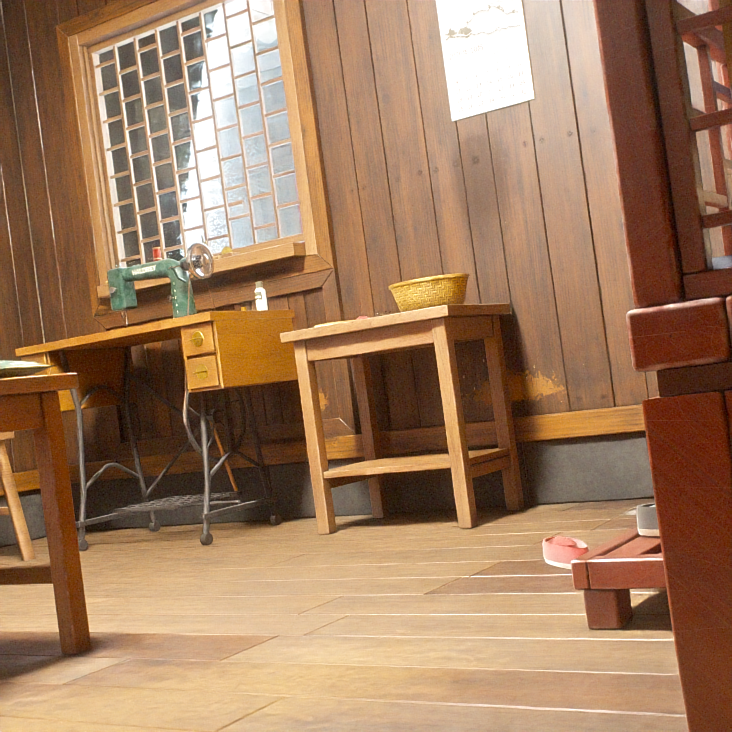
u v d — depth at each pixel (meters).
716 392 1.200
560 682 1.611
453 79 3.739
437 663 1.811
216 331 3.666
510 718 1.478
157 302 4.494
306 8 4.050
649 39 1.239
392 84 3.874
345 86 3.979
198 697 1.795
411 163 3.852
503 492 3.736
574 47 3.513
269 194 4.229
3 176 4.821
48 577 2.297
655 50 1.235
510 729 1.433
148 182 4.557
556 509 3.498
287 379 3.952
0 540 4.587
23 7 4.845
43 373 4.111
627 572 1.842
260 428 4.254
